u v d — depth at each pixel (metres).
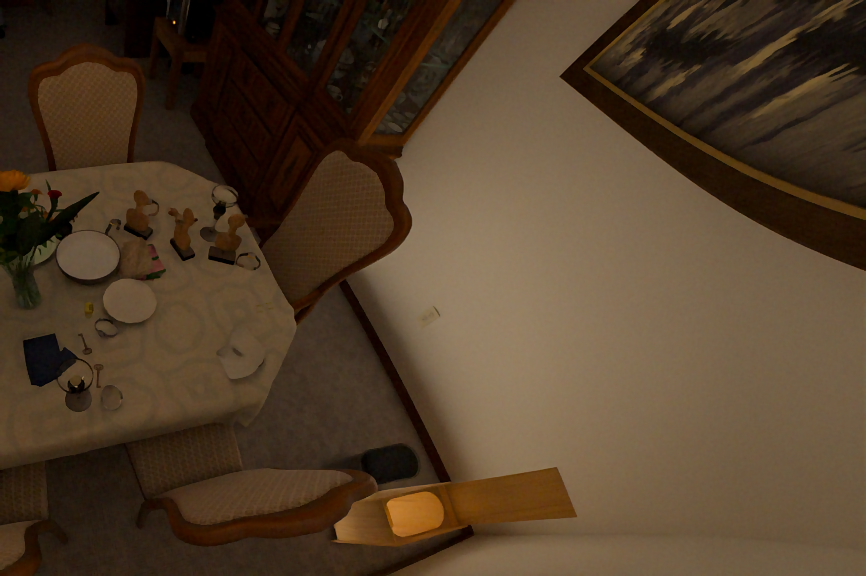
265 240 1.537
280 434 1.797
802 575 0.628
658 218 0.799
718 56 0.681
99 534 1.575
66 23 3.278
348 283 2.120
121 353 1.033
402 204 0.966
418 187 1.534
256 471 0.977
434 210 1.491
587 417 1.079
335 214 1.156
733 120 0.677
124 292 1.097
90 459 1.692
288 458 1.754
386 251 1.029
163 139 2.602
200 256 1.186
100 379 1.000
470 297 1.433
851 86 0.605
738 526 0.769
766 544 0.728
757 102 0.657
